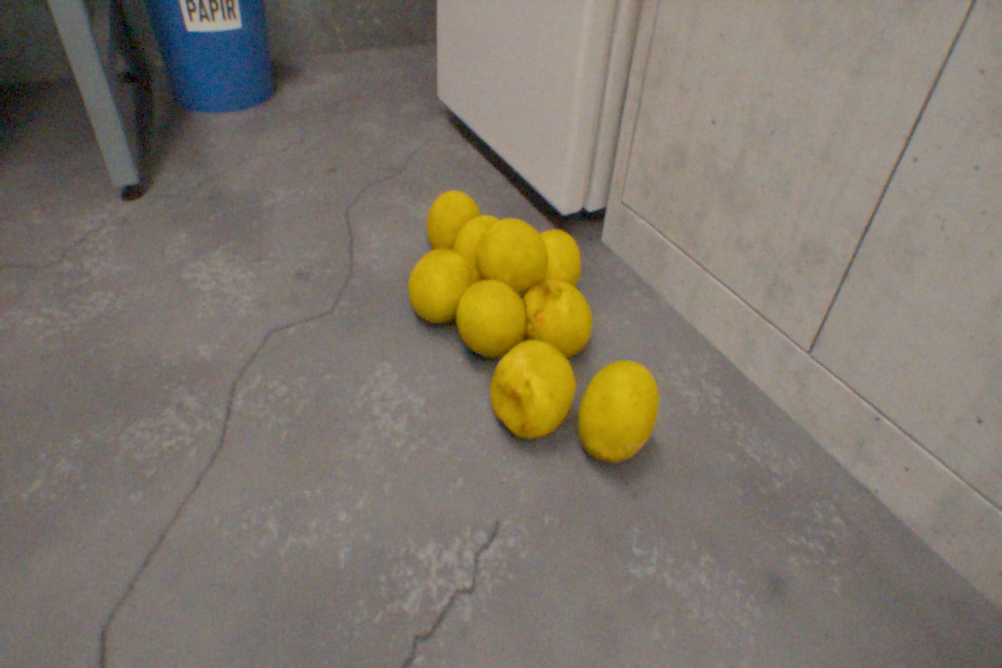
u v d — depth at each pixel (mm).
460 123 1288
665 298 840
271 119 1215
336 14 1552
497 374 602
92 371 639
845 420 618
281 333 714
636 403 549
